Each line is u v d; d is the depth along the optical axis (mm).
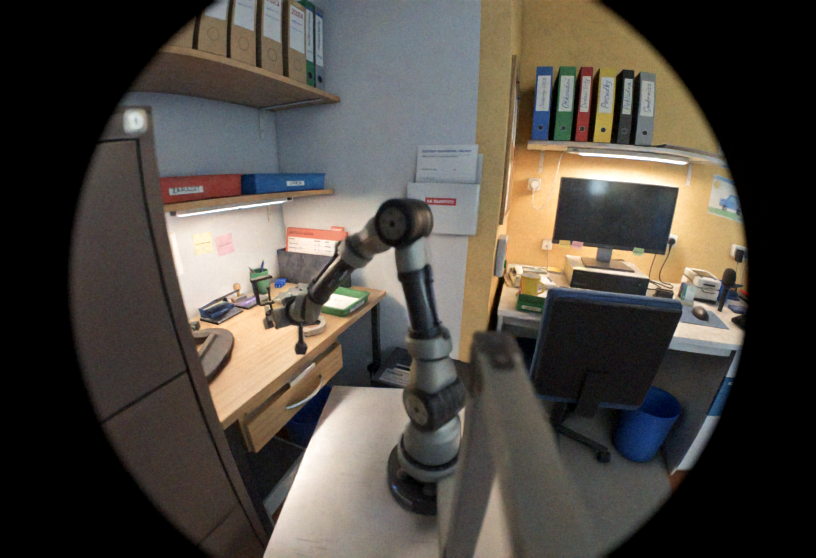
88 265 249
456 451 521
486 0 812
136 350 309
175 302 353
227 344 775
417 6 887
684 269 1419
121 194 273
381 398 816
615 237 1334
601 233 1351
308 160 1221
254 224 1213
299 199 1299
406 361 1206
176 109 825
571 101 1169
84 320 248
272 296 1170
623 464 1223
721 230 1283
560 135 1228
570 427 1470
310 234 1275
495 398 171
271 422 694
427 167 1041
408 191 1042
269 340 854
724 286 1058
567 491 113
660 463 1189
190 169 916
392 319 1317
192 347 382
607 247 1361
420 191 1027
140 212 297
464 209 991
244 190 888
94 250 254
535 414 157
